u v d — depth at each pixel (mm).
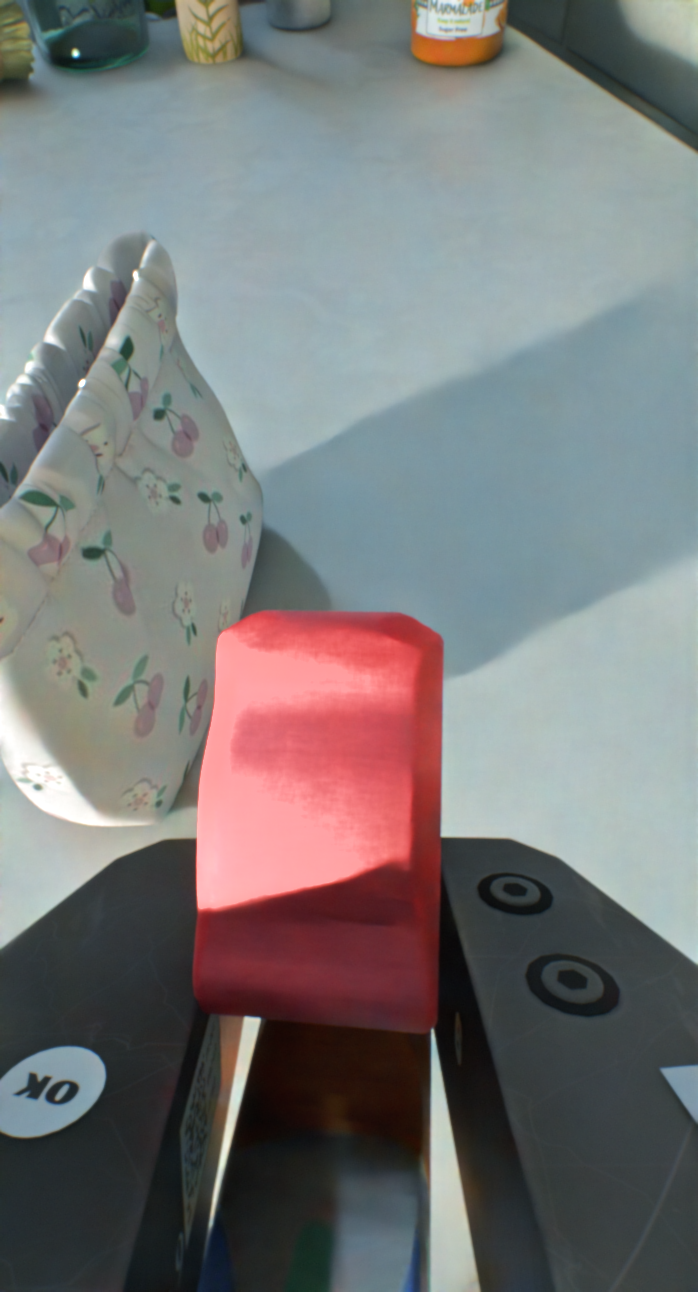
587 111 445
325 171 417
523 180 399
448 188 398
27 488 131
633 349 310
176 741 189
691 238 357
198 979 63
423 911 61
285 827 62
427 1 470
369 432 288
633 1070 56
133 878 84
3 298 358
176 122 466
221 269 363
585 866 189
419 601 240
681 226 364
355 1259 64
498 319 327
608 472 269
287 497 270
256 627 69
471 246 363
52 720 149
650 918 181
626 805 197
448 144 429
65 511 138
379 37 533
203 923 64
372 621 67
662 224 366
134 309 162
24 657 139
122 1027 61
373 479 273
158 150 444
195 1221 62
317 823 61
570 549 249
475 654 227
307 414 296
